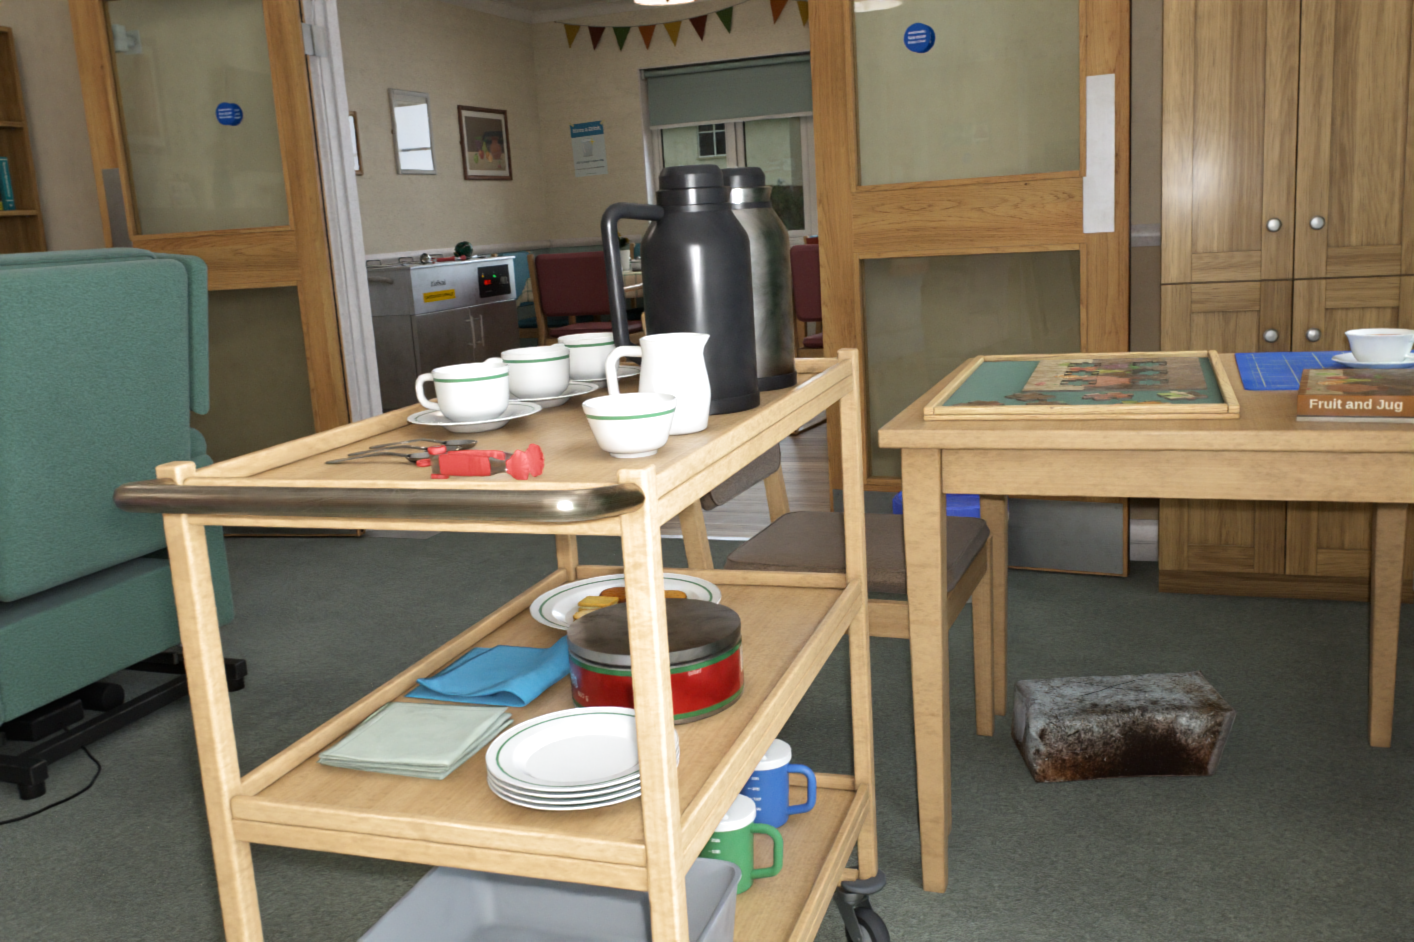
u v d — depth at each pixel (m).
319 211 4.247
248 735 2.735
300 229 4.277
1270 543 3.132
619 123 8.808
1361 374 1.787
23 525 2.466
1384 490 1.612
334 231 4.354
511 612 1.674
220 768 1.130
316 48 4.222
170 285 2.726
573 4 8.622
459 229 8.043
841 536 2.260
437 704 1.349
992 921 1.854
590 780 1.101
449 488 0.996
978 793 2.257
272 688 3.014
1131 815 2.143
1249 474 1.665
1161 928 1.810
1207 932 1.794
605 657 1.284
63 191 4.759
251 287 4.363
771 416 1.274
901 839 2.110
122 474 2.683
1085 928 1.822
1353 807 2.123
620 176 8.886
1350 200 2.924
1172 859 1.994
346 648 3.275
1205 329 3.091
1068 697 2.350
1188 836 2.062
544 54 8.902
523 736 1.203
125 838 2.290
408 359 6.340
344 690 2.971
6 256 2.457
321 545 4.398
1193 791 2.214
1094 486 1.739
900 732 2.538
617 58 8.716
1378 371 1.804
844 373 1.594
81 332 2.520
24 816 2.394
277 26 4.147
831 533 2.284
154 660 3.031
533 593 1.735
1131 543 3.608
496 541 4.300
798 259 5.788
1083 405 1.762
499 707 1.326
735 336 1.369
